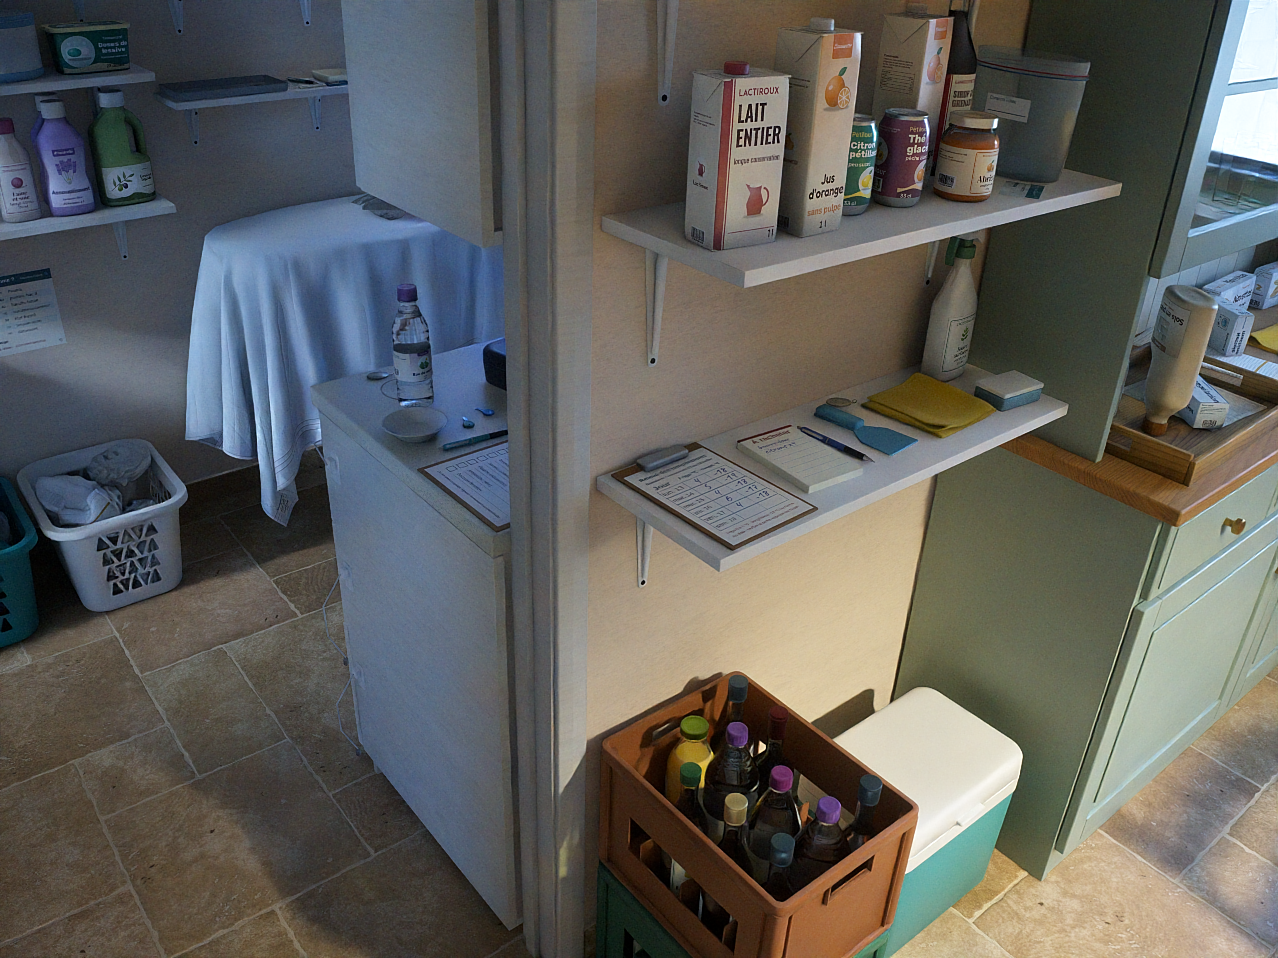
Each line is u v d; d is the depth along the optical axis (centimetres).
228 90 265.8
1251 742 247.2
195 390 287.0
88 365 288.5
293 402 285.3
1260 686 265.4
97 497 264.1
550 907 181.7
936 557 208.4
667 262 137.3
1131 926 201.1
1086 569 182.1
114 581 272.9
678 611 169.2
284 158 300.1
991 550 197.2
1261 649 243.4
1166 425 184.1
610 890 178.9
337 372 289.8
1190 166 151.8
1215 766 240.0
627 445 146.6
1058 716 195.5
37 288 272.2
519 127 120.8
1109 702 186.2
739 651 184.9
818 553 188.2
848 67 115.7
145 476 301.2
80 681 252.5
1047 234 172.4
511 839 182.7
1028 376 172.6
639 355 141.2
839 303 163.5
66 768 227.6
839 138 119.3
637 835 181.8
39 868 204.0
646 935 173.1
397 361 182.1
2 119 238.1
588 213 124.7
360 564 199.5
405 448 173.7
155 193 266.7
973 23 155.3
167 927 194.0
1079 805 197.7
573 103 117.3
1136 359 212.4
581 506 143.7
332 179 311.6
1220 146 221.8
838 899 150.9
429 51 127.8
